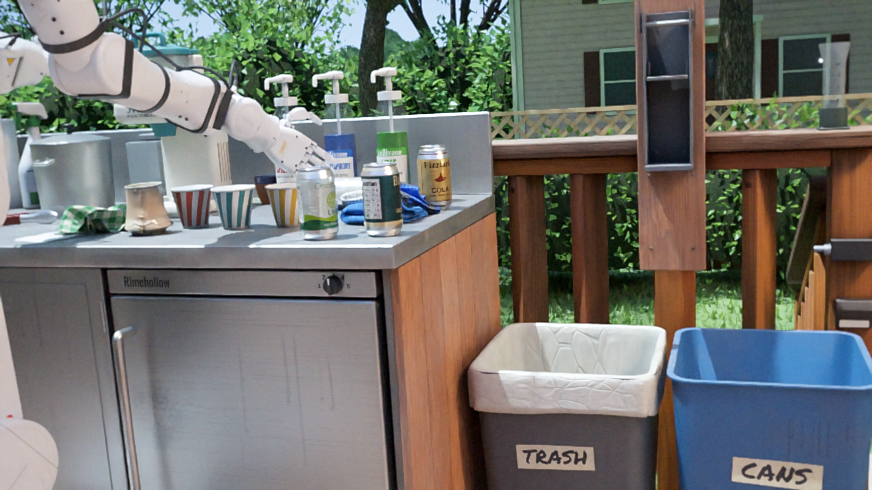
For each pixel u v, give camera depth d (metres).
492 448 1.763
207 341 1.590
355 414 1.524
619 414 1.649
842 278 1.897
